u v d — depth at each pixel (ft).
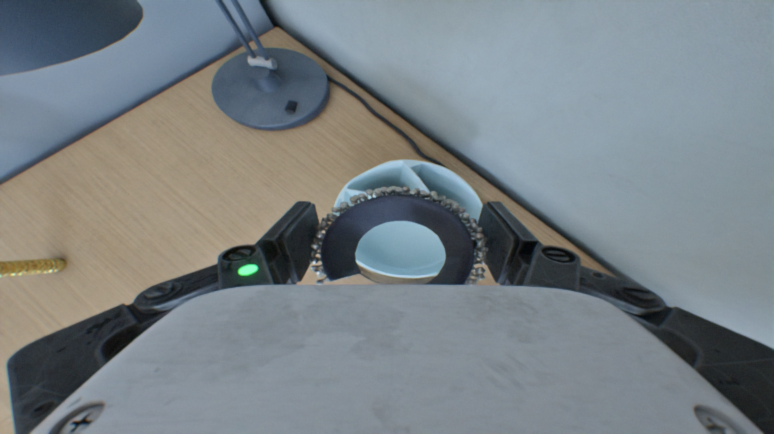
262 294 0.184
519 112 0.825
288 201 1.224
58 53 0.393
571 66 0.597
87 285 1.144
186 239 1.185
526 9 0.559
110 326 0.206
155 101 1.294
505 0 0.572
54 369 0.173
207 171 1.240
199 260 1.171
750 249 0.686
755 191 0.560
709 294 0.957
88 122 1.274
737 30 0.389
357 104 1.313
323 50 1.399
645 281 1.185
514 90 0.765
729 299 0.907
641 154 0.665
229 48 1.389
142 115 1.280
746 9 0.368
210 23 1.234
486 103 0.893
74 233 1.180
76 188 1.214
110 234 1.182
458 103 0.998
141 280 1.152
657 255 0.968
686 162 0.606
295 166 1.253
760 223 0.611
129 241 1.179
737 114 0.471
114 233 1.183
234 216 1.207
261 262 0.251
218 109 1.293
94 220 1.191
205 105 1.296
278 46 1.358
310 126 1.288
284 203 1.222
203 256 1.174
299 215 0.343
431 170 0.882
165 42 1.188
